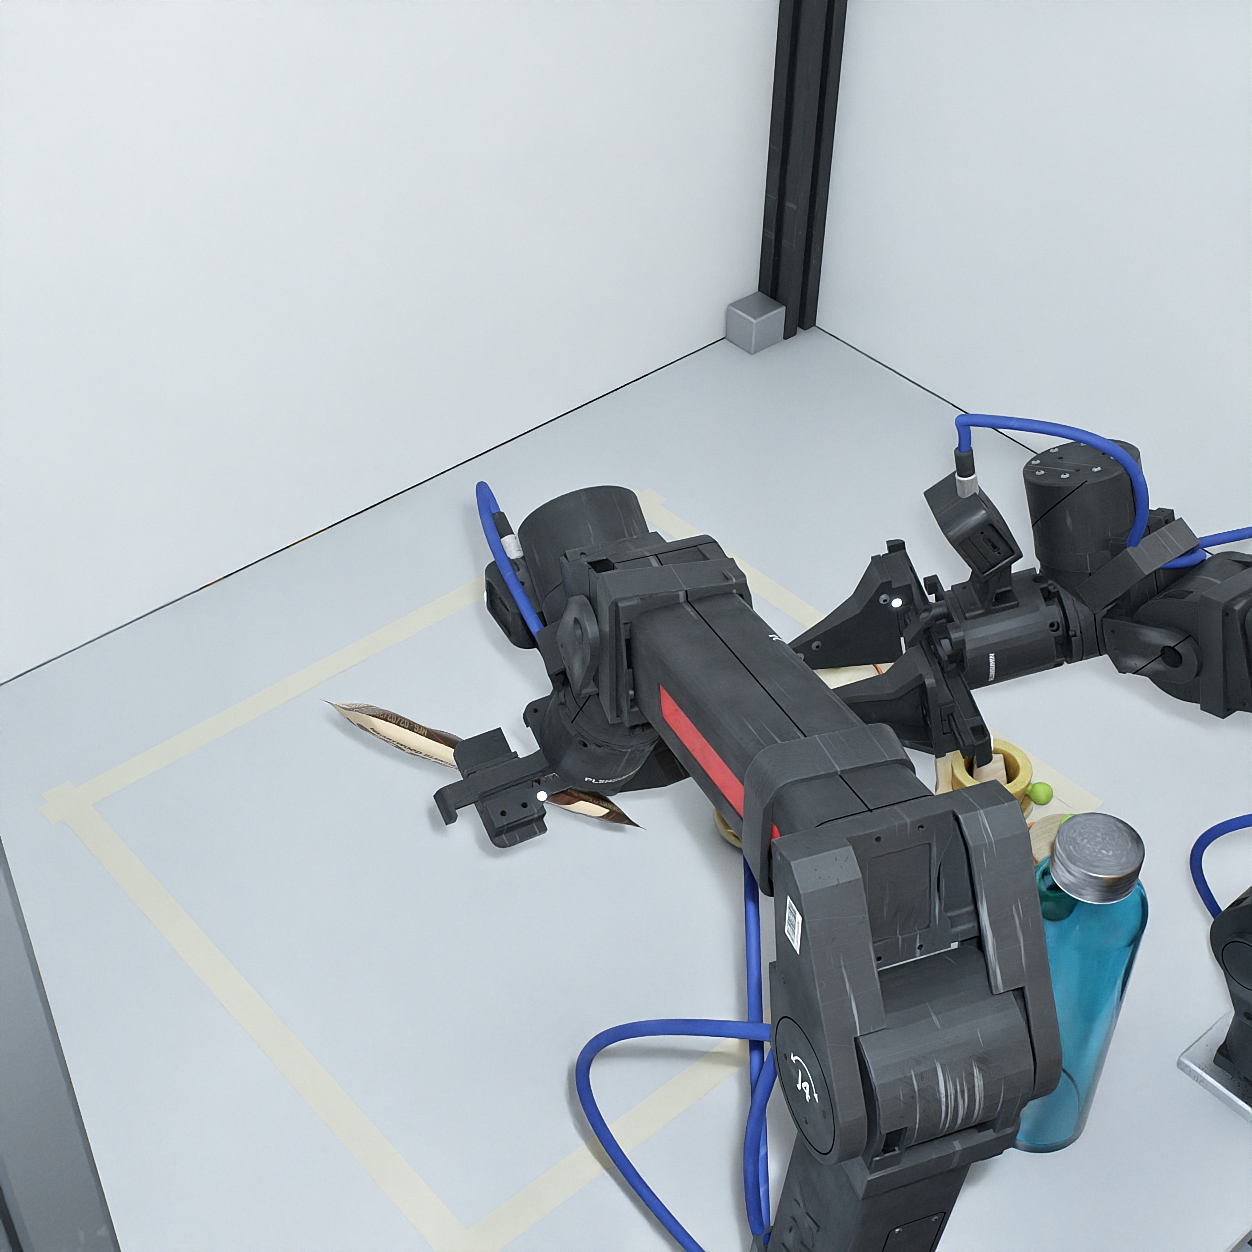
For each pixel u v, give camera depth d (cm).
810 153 159.3
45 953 116.6
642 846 124.3
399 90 131.6
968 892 66.9
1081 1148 107.6
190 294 128.4
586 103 144.4
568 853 123.7
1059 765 130.8
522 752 130.6
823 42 154.5
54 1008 113.5
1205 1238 103.5
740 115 157.0
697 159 156.2
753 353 168.7
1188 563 102.2
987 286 154.6
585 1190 104.9
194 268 127.6
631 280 158.4
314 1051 111.6
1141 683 137.2
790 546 148.4
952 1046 63.8
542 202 146.6
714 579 80.4
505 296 149.2
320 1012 113.7
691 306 165.5
